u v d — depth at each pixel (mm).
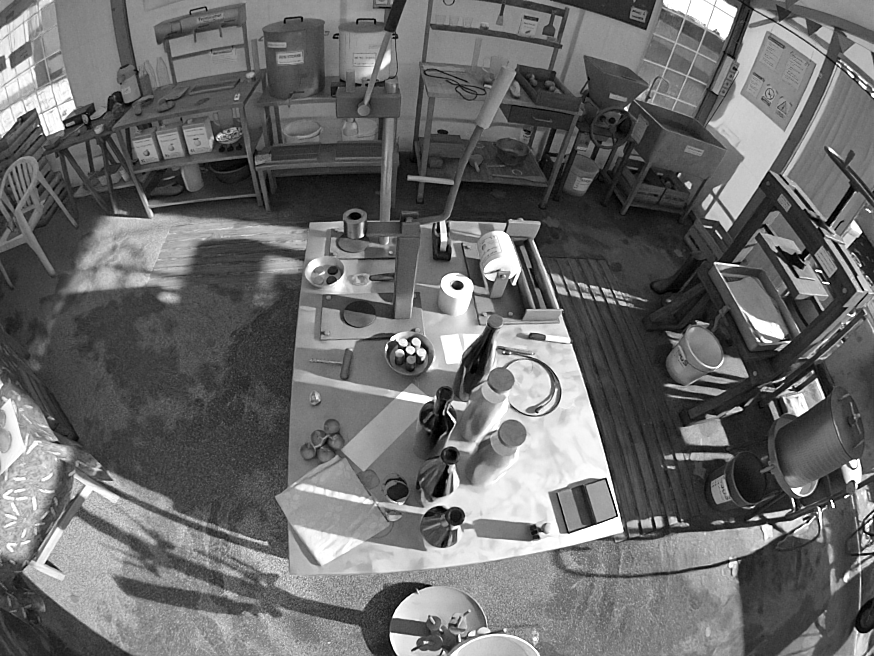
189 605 1202
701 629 1277
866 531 1419
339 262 1198
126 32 1668
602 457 952
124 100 1998
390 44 2009
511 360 1093
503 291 1171
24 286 1953
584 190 2986
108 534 1279
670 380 2105
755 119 2229
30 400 978
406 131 2967
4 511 661
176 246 2290
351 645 1233
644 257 2713
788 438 1375
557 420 1002
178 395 1736
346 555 765
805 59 1427
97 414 1591
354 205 2645
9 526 681
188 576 1275
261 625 1222
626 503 1672
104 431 1552
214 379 1814
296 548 758
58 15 1219
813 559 1416
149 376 1765
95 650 909
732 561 1480
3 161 1623
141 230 2352
